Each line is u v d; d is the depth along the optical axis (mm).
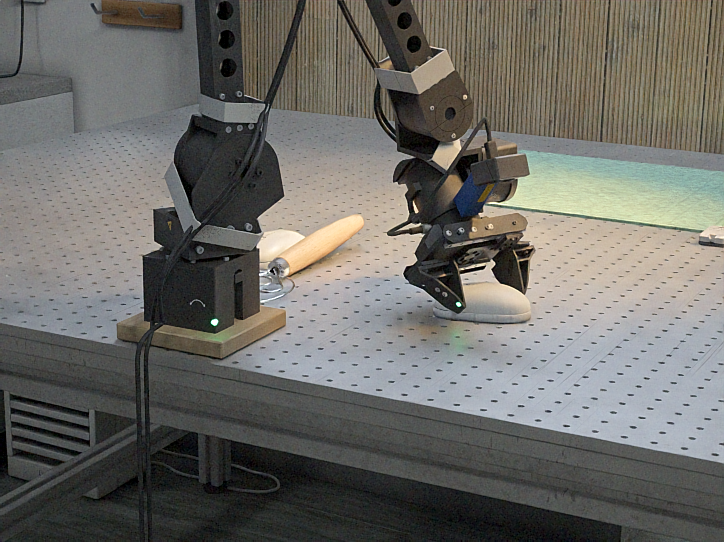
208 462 2999
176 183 1418
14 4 3187
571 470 1233
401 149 1563
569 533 2812
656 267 1721
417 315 1523
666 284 1652
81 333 1449
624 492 1216
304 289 1609
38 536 2802
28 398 3038
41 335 1455
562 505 1244
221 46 1407
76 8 3106
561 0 2477
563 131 2530
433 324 1494
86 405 1464
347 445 1336
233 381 1361
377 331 1469
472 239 1490
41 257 1720
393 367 1364
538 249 1794
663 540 2829
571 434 1213
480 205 1517
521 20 2518
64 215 1925
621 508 1220
